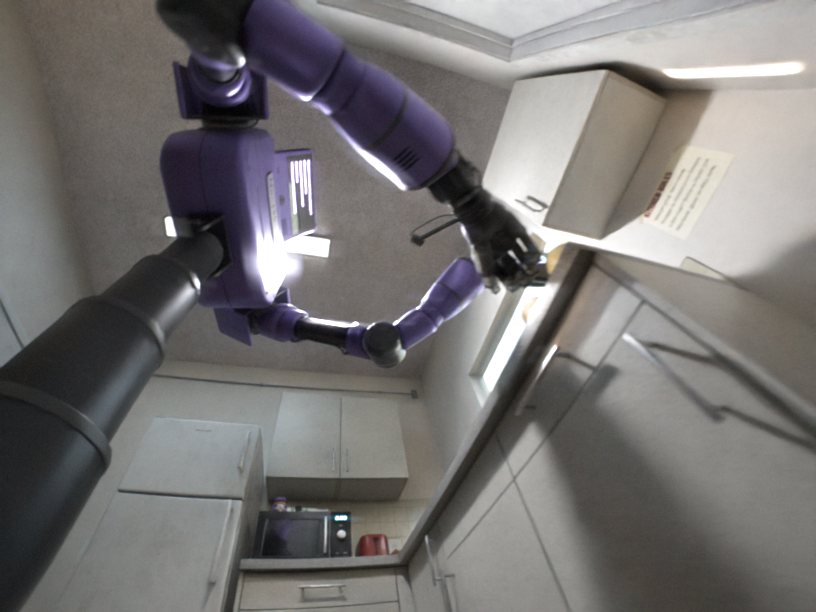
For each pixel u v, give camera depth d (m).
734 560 0.303
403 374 3.317
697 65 0.739
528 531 0.658
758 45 0.548
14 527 0.201
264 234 0.877
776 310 0.623
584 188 1.142
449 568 0.984
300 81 0.392
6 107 1.379
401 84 0.464
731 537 0.311
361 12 1.149
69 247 2.000
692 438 0.377
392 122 0.456
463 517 0.948
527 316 0.744
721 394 0.352
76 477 0.262
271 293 0.963
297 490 1.978
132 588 1.007
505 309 2.031
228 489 1.436
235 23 0.328
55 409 0.262
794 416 0.281
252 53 0.360
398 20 1.175
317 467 1.981
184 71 0.700
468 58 1.485
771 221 0.699
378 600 1.254
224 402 2.562
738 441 0.325
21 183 1.541
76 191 1.902
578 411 0.580
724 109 0.816
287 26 0.348
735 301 0.570
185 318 2.579
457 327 2.619
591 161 1.088
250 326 1.068
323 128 1.990
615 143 1.062
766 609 0.269
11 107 1.403
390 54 1.815
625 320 0.507
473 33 1.235
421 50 1.565
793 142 0.655
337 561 1.320
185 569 1.116
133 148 1.843
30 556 0.208
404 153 0.498
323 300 2.694
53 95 1.588
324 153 2.075
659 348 0.443
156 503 1.285
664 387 0.427
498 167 1.592
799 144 0.644
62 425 0.263
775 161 0.692
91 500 1.670
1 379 0.260
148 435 1.537
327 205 2.269
